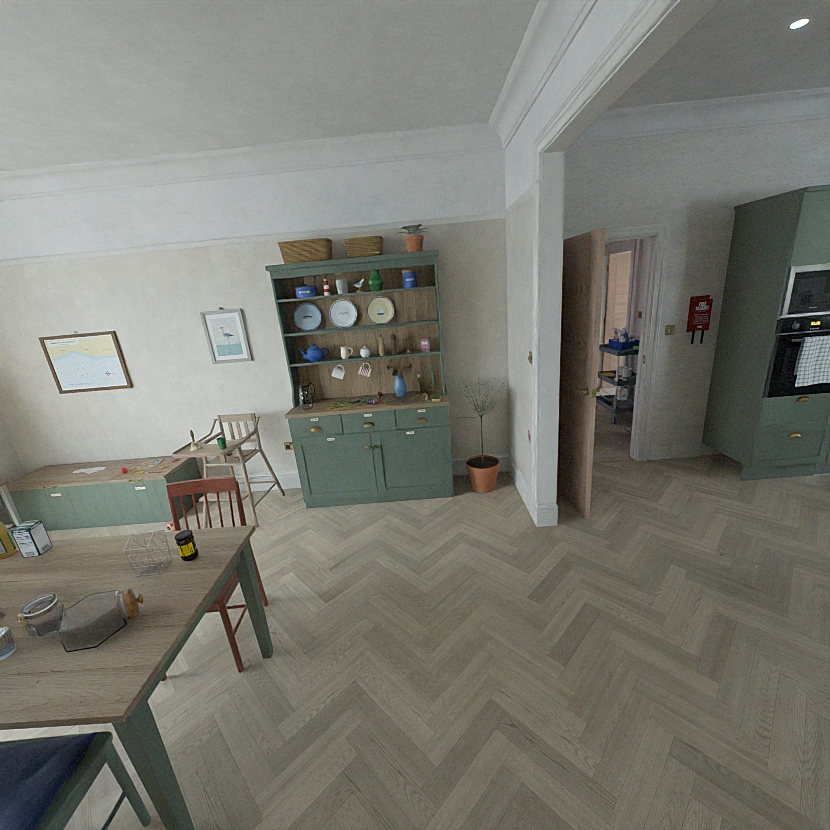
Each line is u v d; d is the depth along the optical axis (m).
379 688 1.834
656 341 3.439
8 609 1.481
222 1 1.501
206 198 3.113
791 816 1.291
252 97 2.211
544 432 2.716
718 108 2.863
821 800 1.323
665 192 3.102
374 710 1.739
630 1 1.260
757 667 1.773
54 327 3.423
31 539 1.778
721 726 1.560
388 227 3.171
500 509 3.198
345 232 3.184
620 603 2.184
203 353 3.494
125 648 1.259
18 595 1.554
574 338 2.836
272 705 1.801
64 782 1.154
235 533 1.844
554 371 2.583
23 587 1.599
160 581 1.560
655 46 1.246
